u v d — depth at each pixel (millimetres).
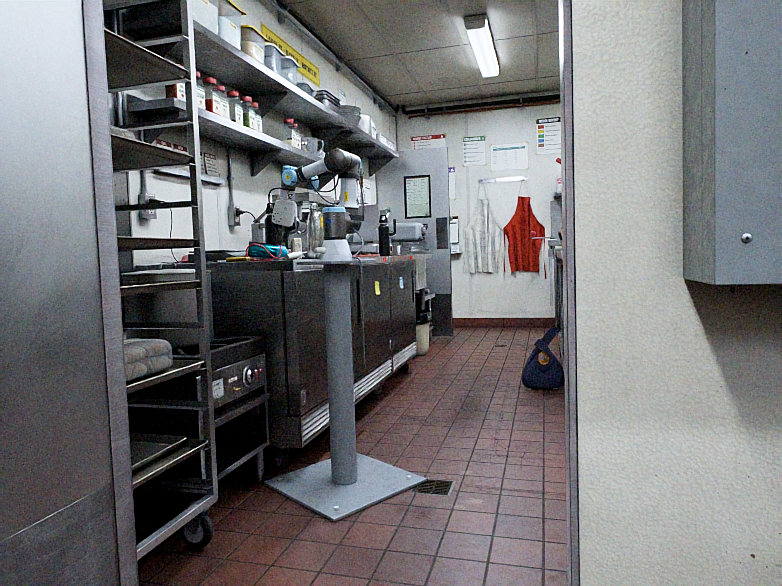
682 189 728
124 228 2358
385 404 3364
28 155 919
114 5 1732
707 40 608
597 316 767
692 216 681
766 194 578
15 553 884
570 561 809
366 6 3994
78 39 1023
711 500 743
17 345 895
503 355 4818
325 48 4605
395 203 5905
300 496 2075
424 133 6686
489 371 4193
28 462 910
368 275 3142
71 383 995
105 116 1077
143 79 1640
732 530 738
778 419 715
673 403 748
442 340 5764
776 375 712
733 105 581
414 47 4816
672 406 748
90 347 1038
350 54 4933
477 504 1988
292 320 2233
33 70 931
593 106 751
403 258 3926
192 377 1803
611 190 751
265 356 2274
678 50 718
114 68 1540
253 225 2807
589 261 765
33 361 922
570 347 777
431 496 2067
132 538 1129
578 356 778
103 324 1066
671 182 731
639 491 767
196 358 1799
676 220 732
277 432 2282
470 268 6577
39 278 935
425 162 5788
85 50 1036
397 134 6777
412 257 4194
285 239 2422
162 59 1541
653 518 765
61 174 982
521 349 5081
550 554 1646
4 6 883
